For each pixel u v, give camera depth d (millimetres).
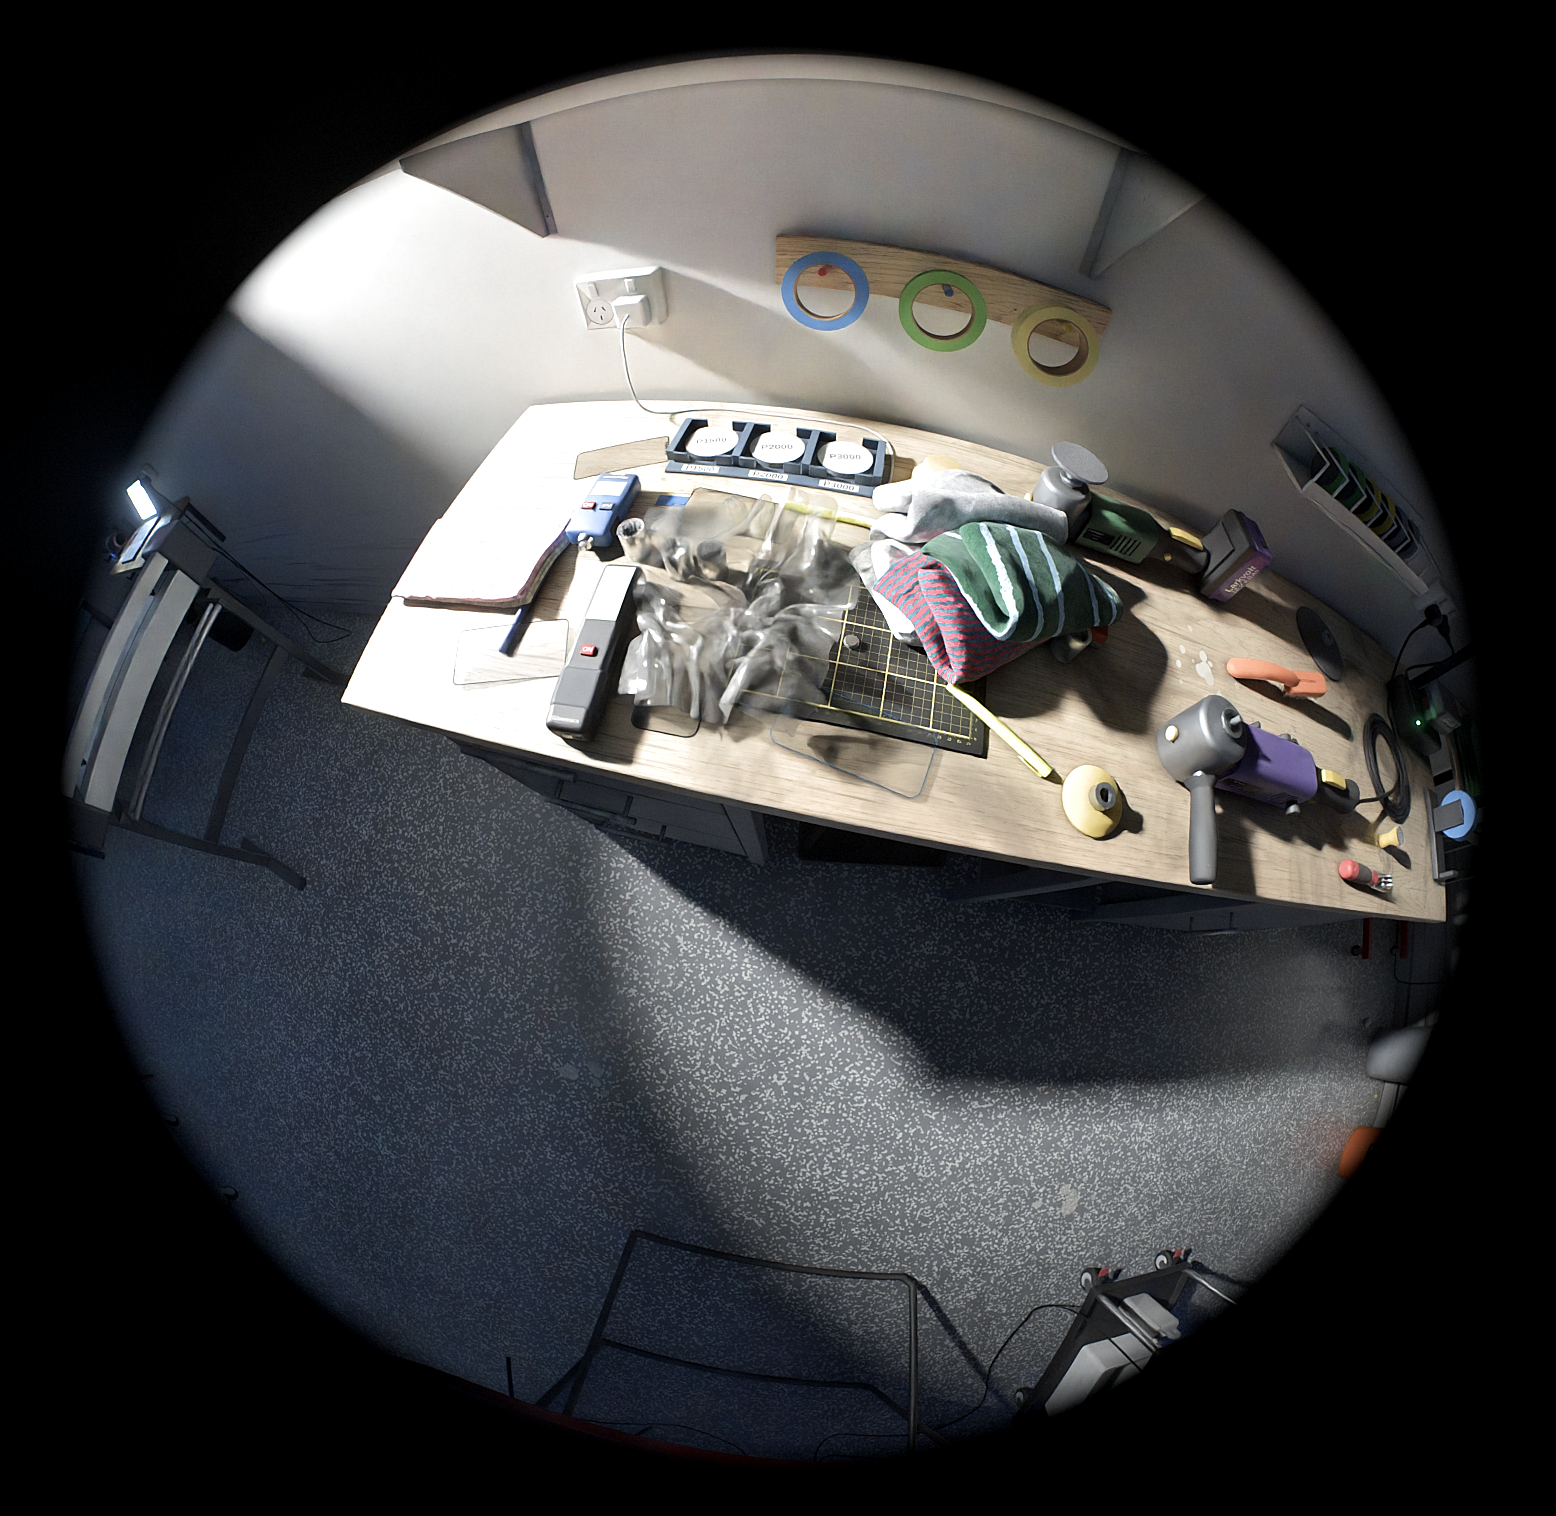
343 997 1140
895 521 489
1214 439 433
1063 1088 1067
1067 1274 828
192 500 853
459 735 470
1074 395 483
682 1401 681
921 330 423
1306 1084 928
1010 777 439
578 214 349
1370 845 391
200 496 841
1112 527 477
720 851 1314
